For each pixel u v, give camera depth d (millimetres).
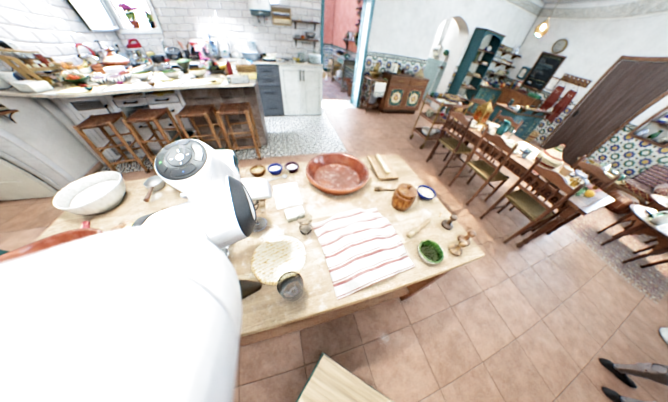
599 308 1429
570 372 1077
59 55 1574
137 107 2016
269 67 2851
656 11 2443
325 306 556
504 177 2027
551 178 1384
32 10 1455
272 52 3066
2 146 1228
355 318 1248
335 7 5760
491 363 1110
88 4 1823
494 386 1019
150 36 2400
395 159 1228
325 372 490
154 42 2468
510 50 4066
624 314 1404
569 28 3265
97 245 59
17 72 1314
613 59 2829
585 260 1826
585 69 3196
